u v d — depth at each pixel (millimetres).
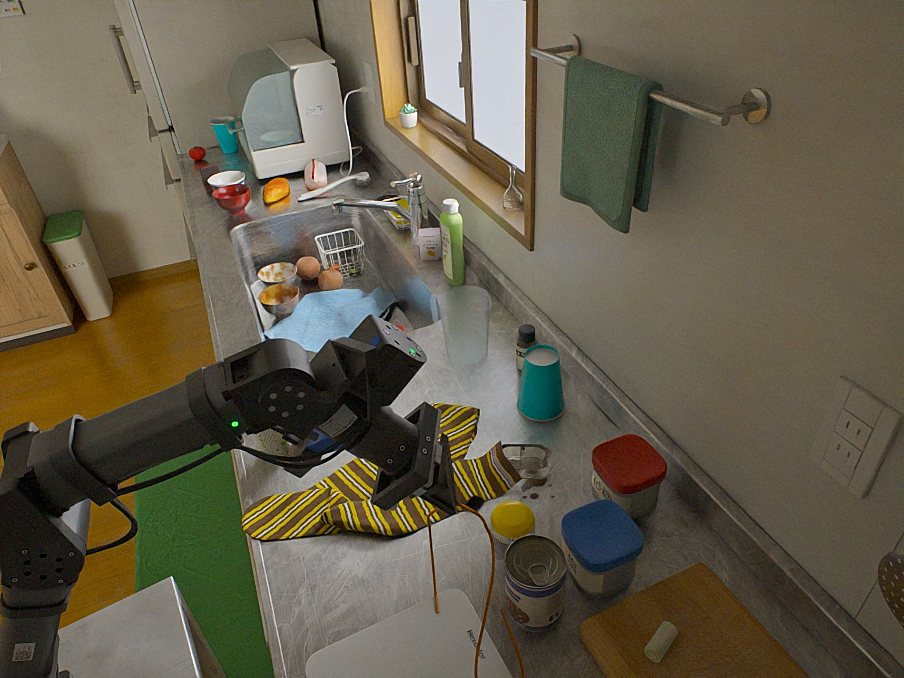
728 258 768
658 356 961
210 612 1786
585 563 797
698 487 918
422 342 1332
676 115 783
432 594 859
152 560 1940
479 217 1478
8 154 2756
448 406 1138
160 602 900
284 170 2136
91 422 552
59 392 2656
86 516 590
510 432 1100
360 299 1784
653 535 912
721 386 845
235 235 1859
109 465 538
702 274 819
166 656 835
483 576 876
